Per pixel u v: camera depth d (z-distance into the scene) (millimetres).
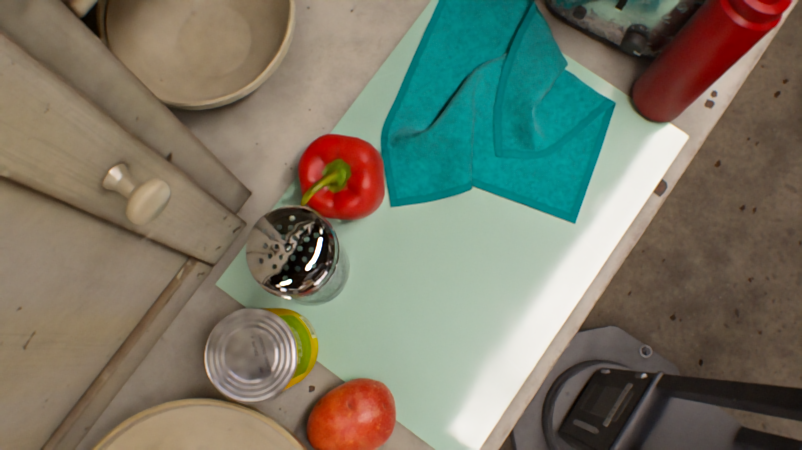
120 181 378
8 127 286
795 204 1518
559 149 664
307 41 691
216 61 681
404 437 625
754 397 723
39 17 290
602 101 657
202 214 533
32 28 290
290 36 622
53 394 514
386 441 625
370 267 648
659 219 1515
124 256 475
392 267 648
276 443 577
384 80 680
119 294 507
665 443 990
